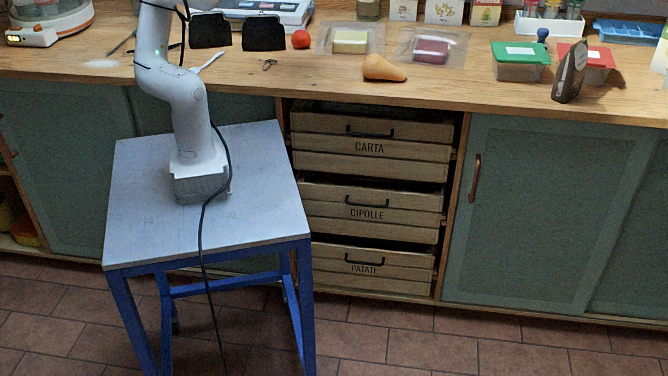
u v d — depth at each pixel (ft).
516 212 5.374
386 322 6.463
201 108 3.845
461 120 4.990
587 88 4.788
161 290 5.865
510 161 5.027
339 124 5.062
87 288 6.877
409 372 5.953
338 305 6.660
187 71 3.752
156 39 3.852
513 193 5.240
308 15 5.810
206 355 6.126
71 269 7.112
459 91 4.746
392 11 5.839
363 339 6.284
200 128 3.920
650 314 6.055
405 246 6.909
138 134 5.613
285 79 4.921
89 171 5.932
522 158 4.987
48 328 6.397
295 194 4.207
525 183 5.149
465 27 5.775
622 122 4.499
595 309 6.138
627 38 5.419
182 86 3.702
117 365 6.028
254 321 6.483
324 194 5.603
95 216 6.361
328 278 6.370
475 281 6.043
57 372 5.948
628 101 4.621
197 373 5.952
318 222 5.854
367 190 5.485
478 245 5.714
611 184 5.005
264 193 4.218
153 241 3.827
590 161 4.893
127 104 5.335
